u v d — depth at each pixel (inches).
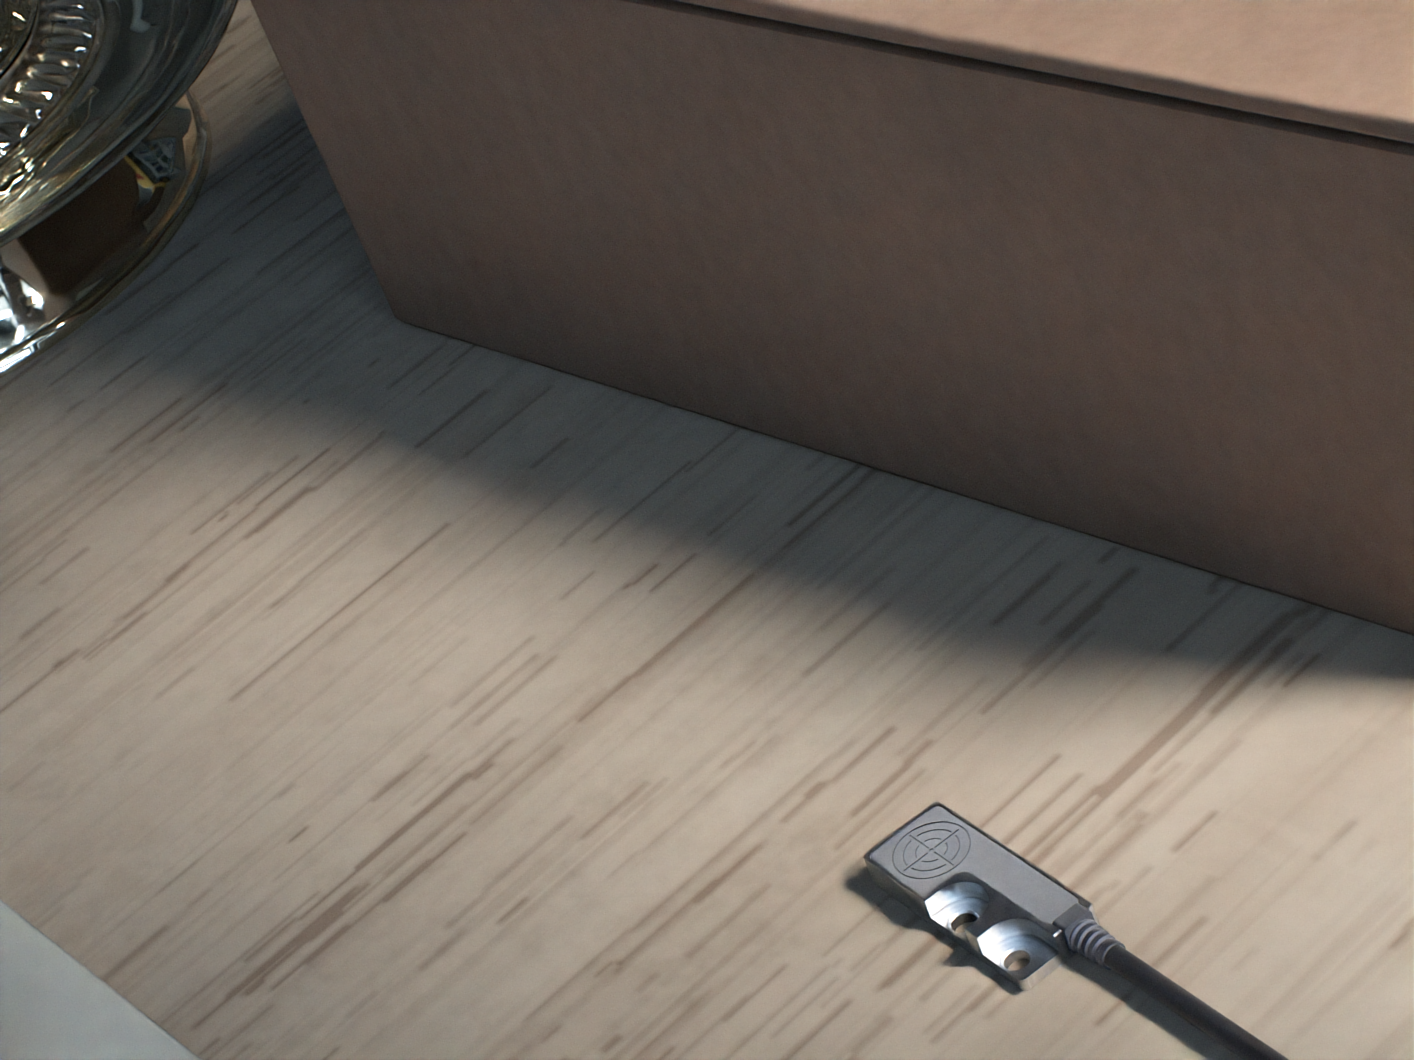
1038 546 18.19
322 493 20.84
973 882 16.21
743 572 18.87
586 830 17.71
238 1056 17.31
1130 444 17.26
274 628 19.96
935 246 17.31
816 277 18.25
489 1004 16.98
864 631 18.15
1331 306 15.48
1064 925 15.79
